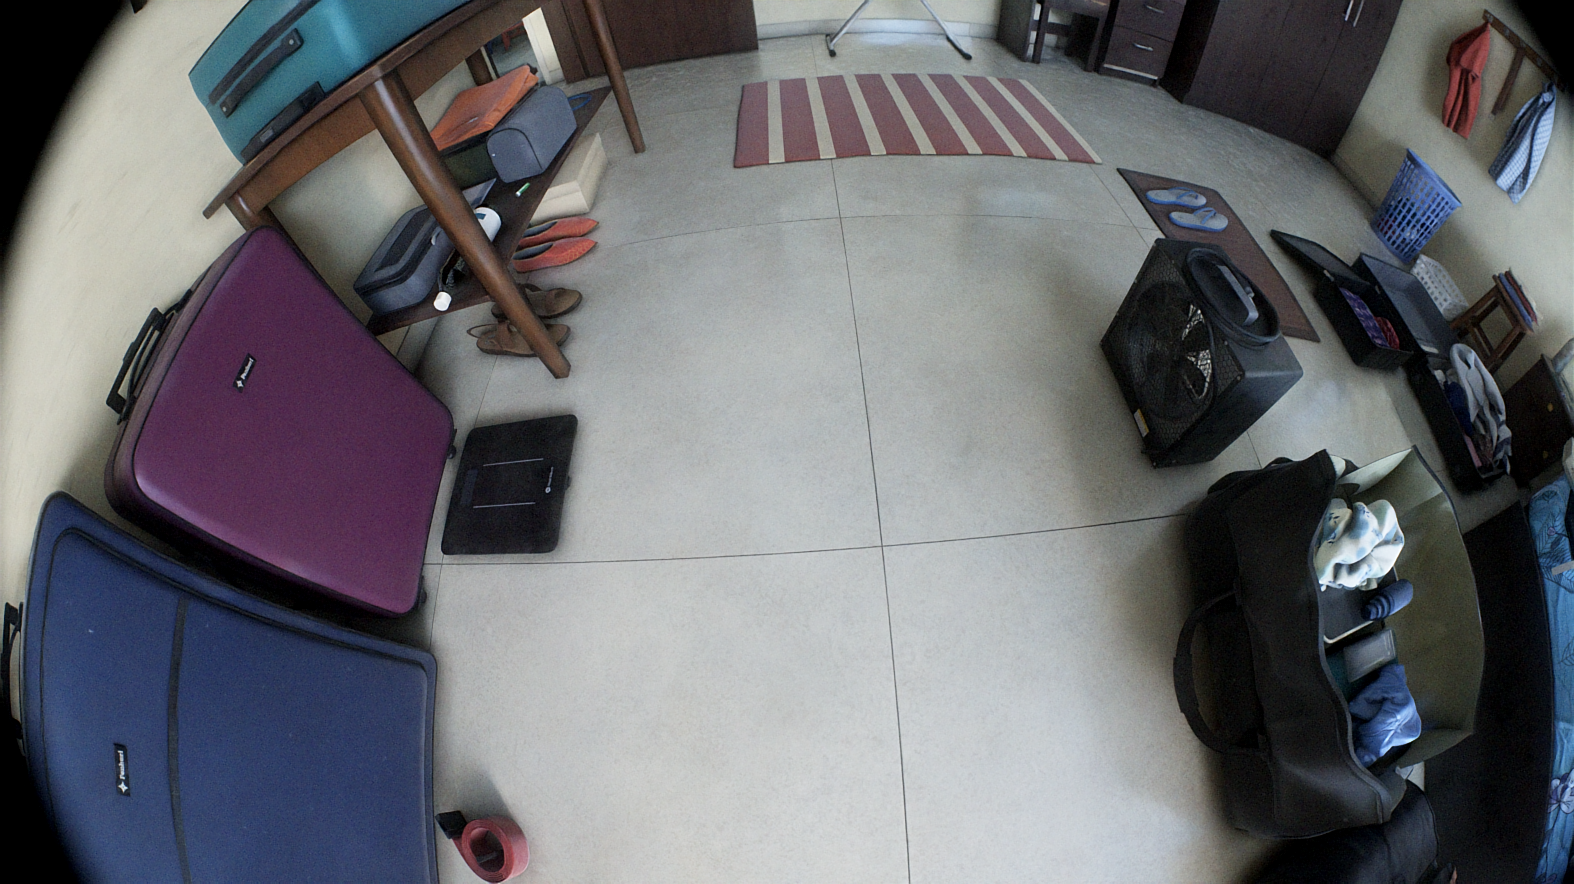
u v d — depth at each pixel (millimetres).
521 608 752
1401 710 301
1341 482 525
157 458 216
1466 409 668
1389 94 908
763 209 1169
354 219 741
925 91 1484
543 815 601
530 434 875
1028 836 568
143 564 177
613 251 1138
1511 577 296
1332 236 1194
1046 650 687
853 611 733
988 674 679
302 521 461
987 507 792
